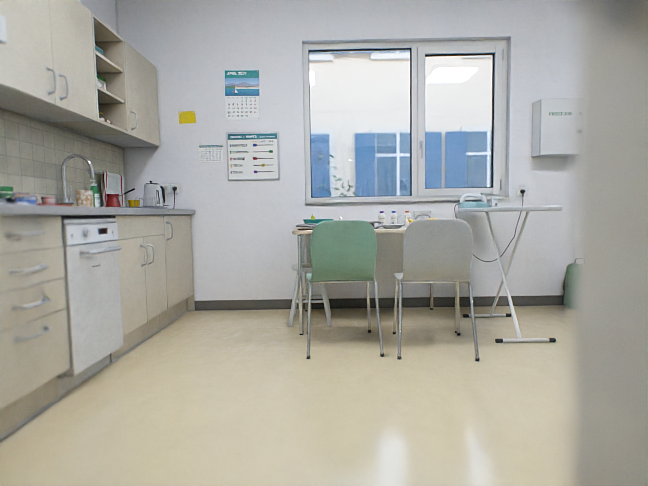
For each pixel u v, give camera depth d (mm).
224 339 2724
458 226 2219
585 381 434
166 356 2412
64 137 2694
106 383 2035
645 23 351
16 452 1447
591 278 421
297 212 3508
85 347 1949
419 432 1533
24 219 1587
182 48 3421
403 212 3499
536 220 3492
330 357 2349
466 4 3372
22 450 1458
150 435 1544
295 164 3479
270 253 3535
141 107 3136
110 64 2730
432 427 1567
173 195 3508
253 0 3387
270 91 3438
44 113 2314
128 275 2400
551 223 3492
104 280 2122
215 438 1516
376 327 2948
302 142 3466
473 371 2108
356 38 3401
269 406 1761
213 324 3105
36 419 1682
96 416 1699
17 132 2286
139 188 3507
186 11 3399
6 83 1816
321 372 2129
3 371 1473
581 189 433
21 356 1560
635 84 362
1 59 1791
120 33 3417
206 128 3465
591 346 424
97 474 1315
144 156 3487
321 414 1683
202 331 2922
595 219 414
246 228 3522
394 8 3380
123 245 2347
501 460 1353
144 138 3179
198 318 3294
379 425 1588
